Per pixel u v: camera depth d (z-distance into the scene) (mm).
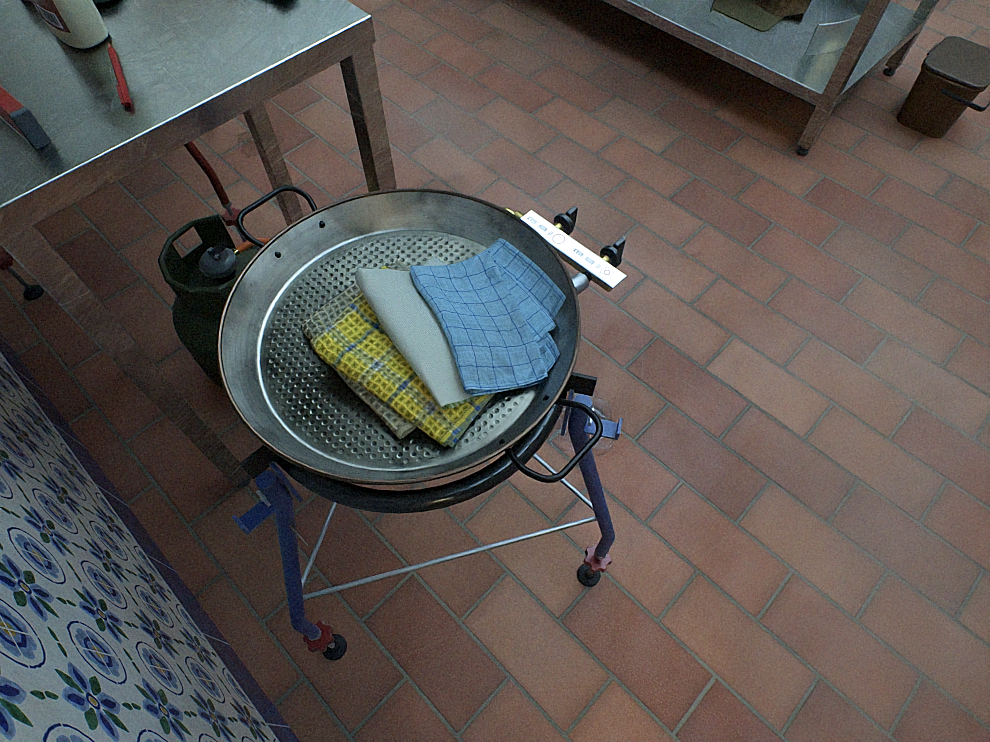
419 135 2028
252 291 697
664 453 1445
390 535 1348
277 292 723
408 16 2385
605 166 1948
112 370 1567
